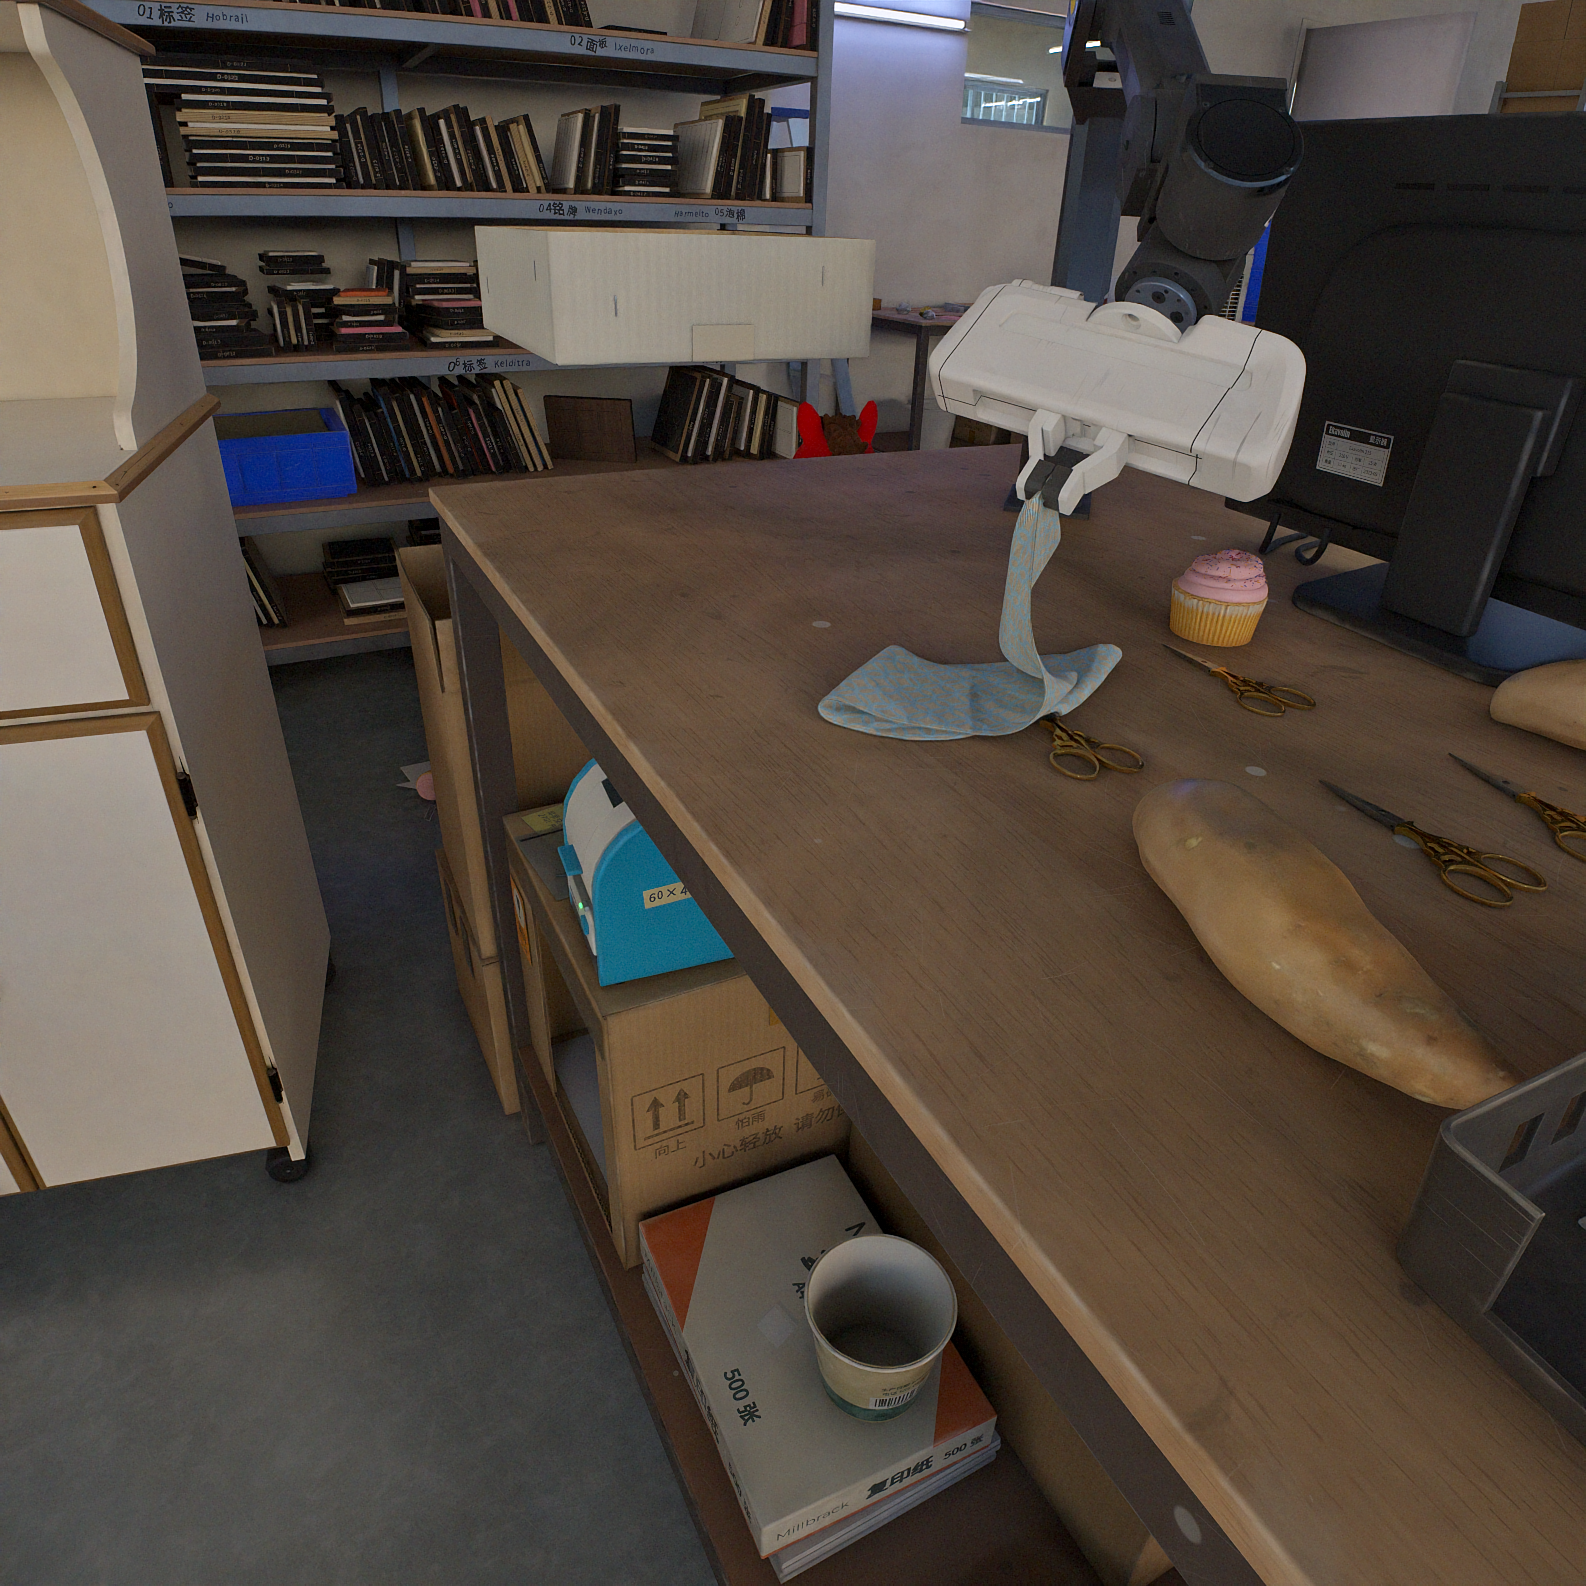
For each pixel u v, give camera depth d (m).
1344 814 0.483
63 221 1.115
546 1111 1.201
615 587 0.736
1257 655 0.662
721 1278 0.927
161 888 1.025
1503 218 0.634
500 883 1.170
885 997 0.359
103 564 0.875
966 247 4.977
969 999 0.359
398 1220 1.267
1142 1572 0.756
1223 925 0.349
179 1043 1.116
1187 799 0.393
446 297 2.565
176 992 1.086
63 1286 1.161
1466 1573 0.203
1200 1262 0.269
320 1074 1.476
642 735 0.531
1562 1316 0.251
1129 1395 0.245
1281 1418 0.232
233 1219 1.255
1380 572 0.800
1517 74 5.495
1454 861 0.445
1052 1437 0.813
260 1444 1.021
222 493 1.271
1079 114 0.809
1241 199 0.492
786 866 0.429
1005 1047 0.339
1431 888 0.430
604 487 0.999
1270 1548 0.210
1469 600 0.660
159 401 1.035
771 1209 0.995
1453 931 0.403
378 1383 1.085
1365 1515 0.214
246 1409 1.051
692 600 0.716
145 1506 0.961
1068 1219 0.280
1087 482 0.539
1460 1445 0.227
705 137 2.523
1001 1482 0.854
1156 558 0.850
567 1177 1.123
